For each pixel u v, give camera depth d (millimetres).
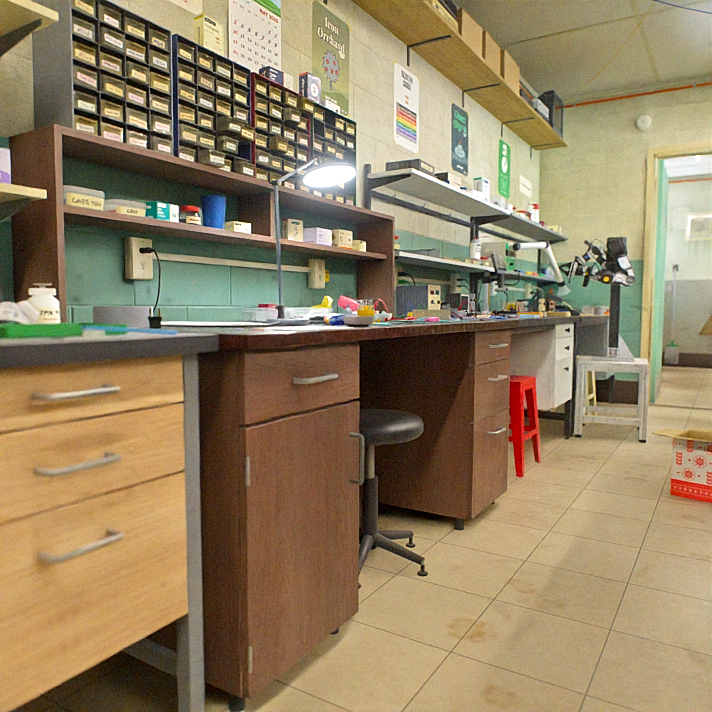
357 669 1325
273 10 2207
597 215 5074
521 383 2866
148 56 1556
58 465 846
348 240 2478
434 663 1348
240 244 2081
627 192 4939
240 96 1857
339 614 1398
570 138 5148
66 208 1385
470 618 1546
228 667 1160
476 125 3976
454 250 3748
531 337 3327
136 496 962
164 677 1291
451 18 2972
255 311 2203
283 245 2111
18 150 1399
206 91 1749
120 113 1516
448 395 2135
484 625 1511
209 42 1793
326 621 1353
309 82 2215
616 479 2810
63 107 1399
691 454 2507
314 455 1285
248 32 2101
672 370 7818
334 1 2540
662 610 1584
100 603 913
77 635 882
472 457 2103
